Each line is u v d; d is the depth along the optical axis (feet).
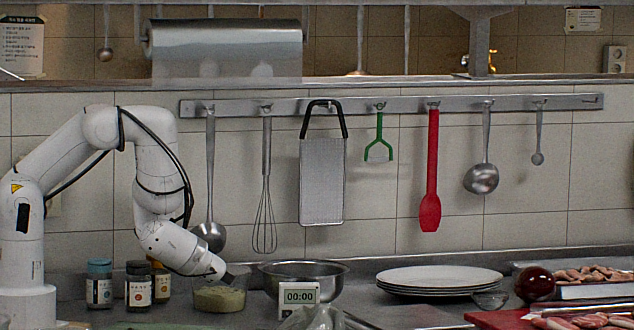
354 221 11.958
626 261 12.532
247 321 10.831
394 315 10.493
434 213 12.021
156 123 10.273
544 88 12.297
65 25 19.625
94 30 19.748
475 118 12.149
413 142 12.016
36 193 10.249
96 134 10.214
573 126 12.425
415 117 11.991
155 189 10.332
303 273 11.607
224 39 11.122
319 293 10.840
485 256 12.282
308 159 11.640
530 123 12.303
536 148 12.201
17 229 10.213
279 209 11.755
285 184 11.741
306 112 11.575
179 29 11.026
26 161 10.615
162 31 10.984
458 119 12.106
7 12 19.378
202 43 11.077
